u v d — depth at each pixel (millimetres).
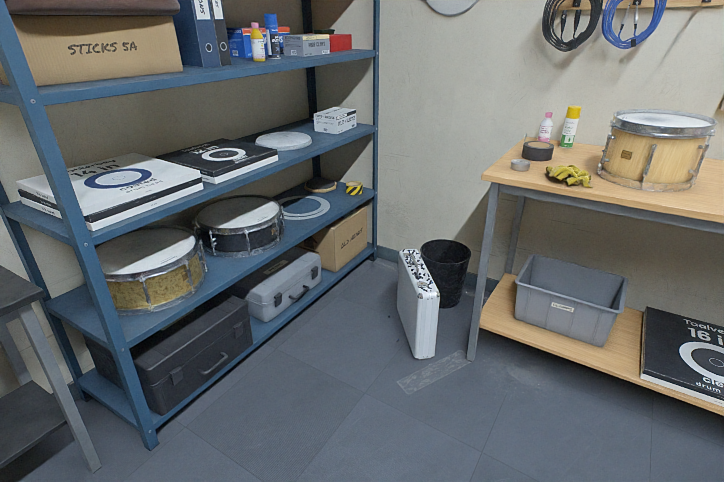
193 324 1694
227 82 2038
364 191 2529
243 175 1658
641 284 2001
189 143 1945
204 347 1673
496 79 1980
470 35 1966
